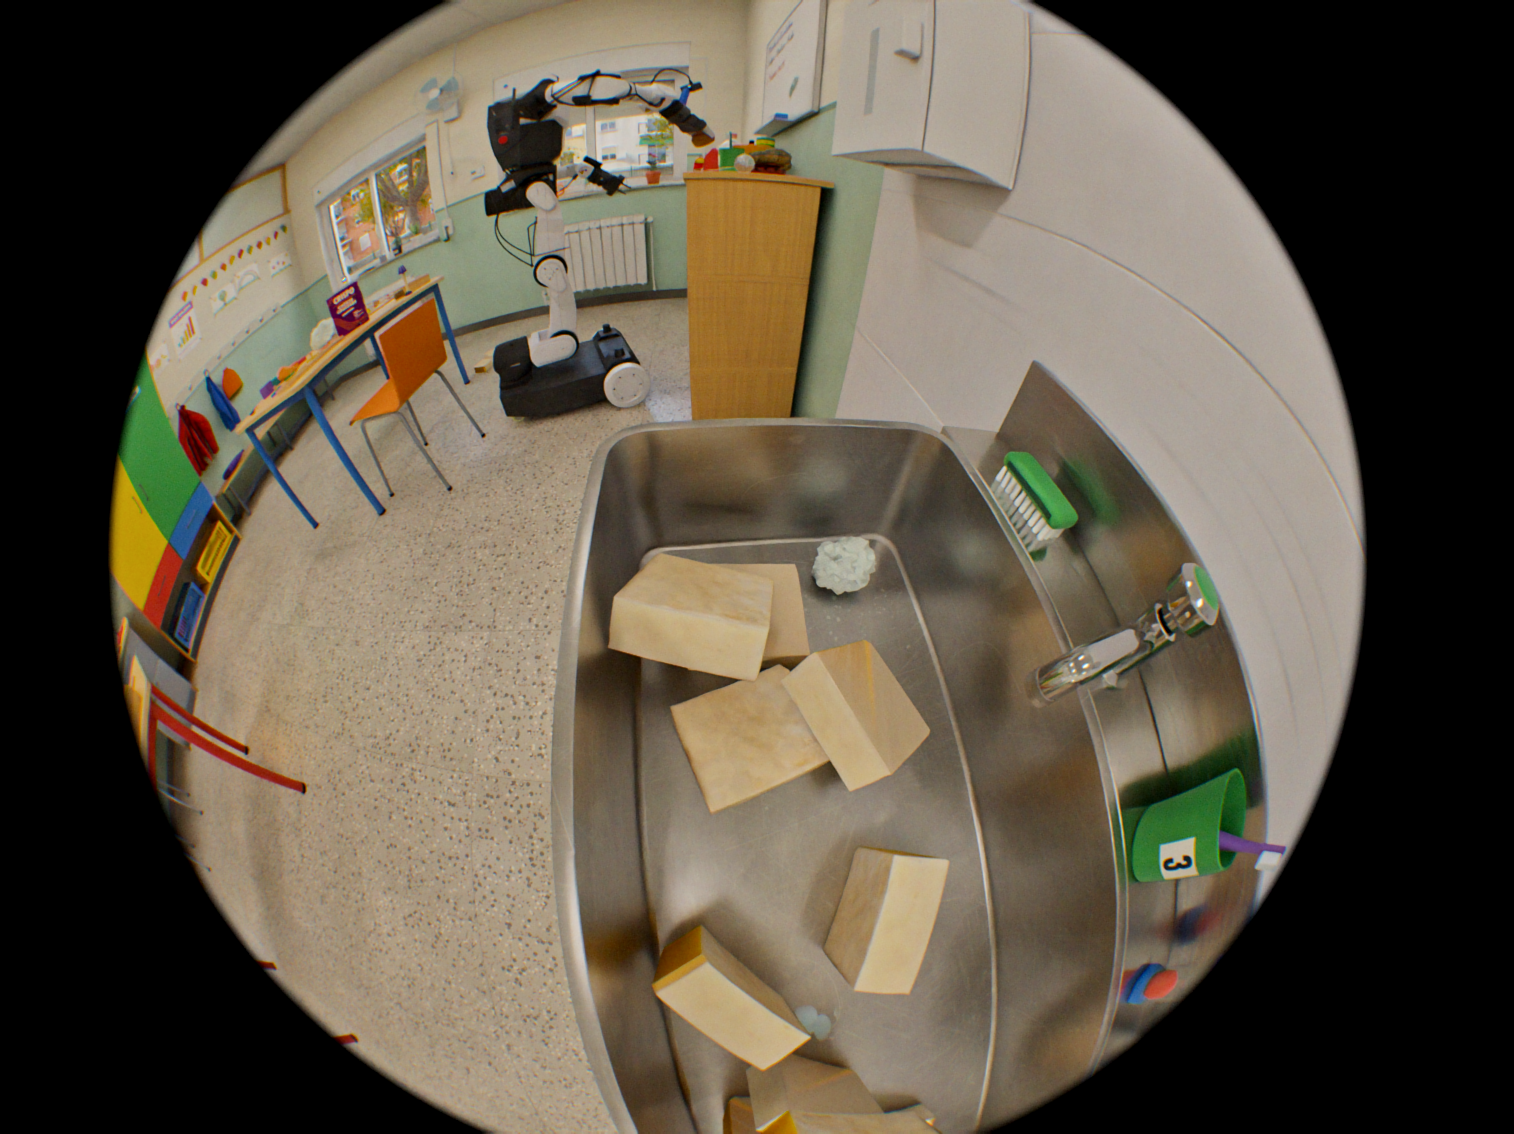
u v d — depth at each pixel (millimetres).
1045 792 197
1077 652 140
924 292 456
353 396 1962
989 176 206
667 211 2007
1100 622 218
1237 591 100
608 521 301
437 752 703
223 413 734
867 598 424
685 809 288
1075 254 185
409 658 842
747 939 215
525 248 1999
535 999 357
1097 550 242
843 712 263
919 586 416
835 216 676
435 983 288
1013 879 199
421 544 1088
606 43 694
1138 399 179
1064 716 195
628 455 333
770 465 371
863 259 612
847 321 754
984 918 204
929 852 258
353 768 605
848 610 414
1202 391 111
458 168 1233
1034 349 289
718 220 695
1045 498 252
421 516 1167
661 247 2241
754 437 342
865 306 656
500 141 563
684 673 365
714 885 247
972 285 351
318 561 1005
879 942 152
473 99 755
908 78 136
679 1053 127
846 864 258
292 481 1341
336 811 504
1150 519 181
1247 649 84
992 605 289
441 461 1361
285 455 1553
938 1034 118
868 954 147
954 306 400
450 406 1650
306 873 310
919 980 172
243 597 814
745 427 331
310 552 1028
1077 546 266
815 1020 155
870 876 209
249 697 569
